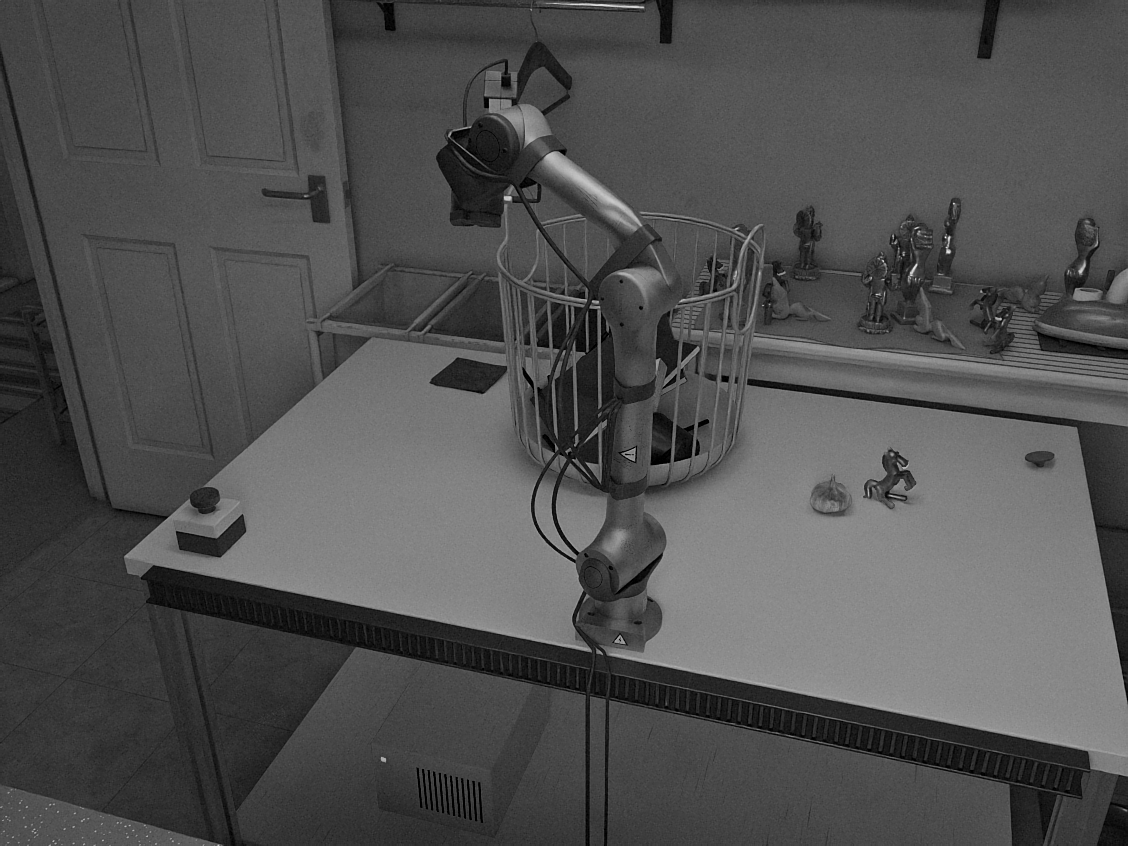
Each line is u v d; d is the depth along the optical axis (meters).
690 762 2.024
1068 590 1.472
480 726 1.891
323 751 2.055
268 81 2.458
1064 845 1.307
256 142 2.536
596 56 2.382
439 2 2.166
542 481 1.724
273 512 1.653
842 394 2.570
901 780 1.982
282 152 2.530
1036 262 2.304
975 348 2.048
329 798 1.956
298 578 1.509
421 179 2.642
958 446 1.809
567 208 2.563
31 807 1.075
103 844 1.036
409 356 2.129
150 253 2.759
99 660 2.636
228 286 2.742
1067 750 1.225
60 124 2.657
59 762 2.352
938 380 2.057
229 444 2.976
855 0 2.179
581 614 1.415
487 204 1.349
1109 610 1.434
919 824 1.895
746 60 2.293
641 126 2.423
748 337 1.641
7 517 3.182
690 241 2.510
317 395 1.988
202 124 2.552
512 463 1.773
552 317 2.424
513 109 1.210
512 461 1.778
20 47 2.583
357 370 2.076
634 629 1.365
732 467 1.757
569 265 1.200
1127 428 2.406
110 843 1.037
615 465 1.293
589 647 1.379
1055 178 2.218
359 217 2.740
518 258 2.660
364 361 2.111
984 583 1.487
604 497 1.682
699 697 1.322
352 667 2.258
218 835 1.816
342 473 1.750
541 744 2.066
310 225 2.597
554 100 2.455
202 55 2.472
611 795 1.957
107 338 2.923
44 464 3.443
